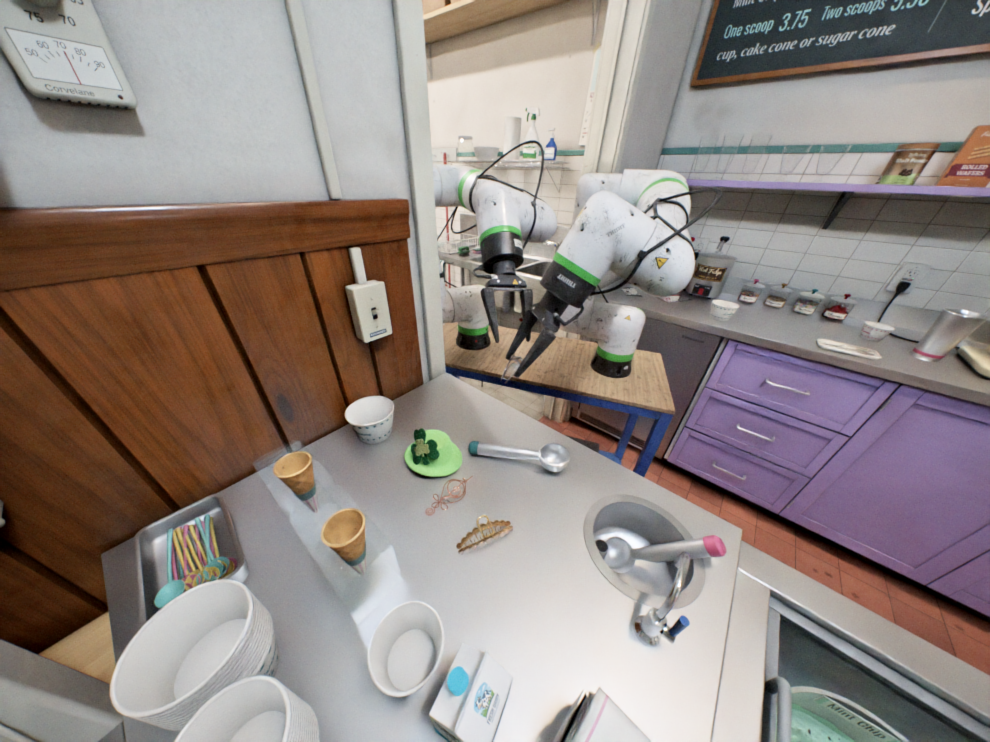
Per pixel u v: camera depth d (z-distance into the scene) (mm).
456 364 1208
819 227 1418
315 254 548
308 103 476
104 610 511
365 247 611
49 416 386
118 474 457
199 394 494
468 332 1278
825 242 1425
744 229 1584
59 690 335
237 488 574
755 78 1341
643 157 1520
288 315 551
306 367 611
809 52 1226
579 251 543
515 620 416
